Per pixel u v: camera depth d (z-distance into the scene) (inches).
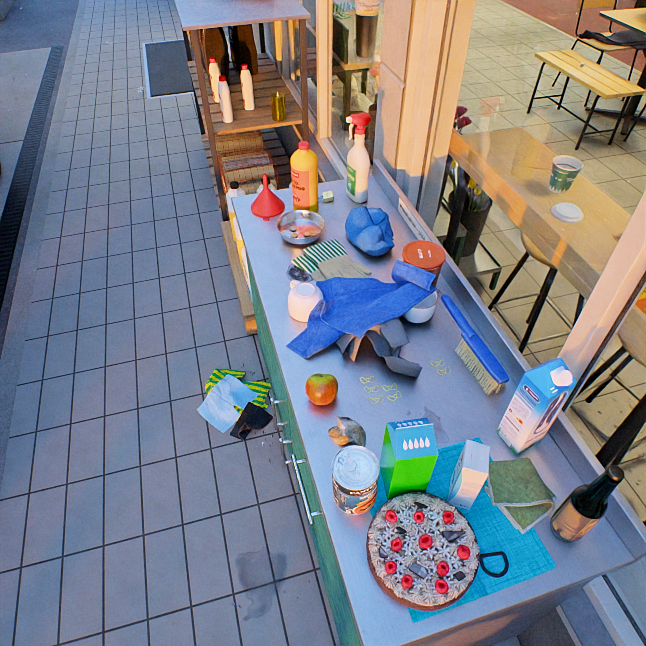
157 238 116.10
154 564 66.28
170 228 118.78
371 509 37.51
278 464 76.36
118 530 69.43
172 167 138.72
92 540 68.47
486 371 44.70
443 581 31.82
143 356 91.41
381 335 47.52
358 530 36.47
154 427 81.00
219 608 62.56
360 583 33.96
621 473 29.63
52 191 130.89
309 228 61.45
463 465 33.49
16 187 132.49
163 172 136.89
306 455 40.86
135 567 66.01
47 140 151.15
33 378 88.04
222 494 73.07
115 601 63.11
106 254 112.18
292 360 47.63
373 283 53.55
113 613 62.14
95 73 189.36
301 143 58.42
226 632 60.70
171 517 70.72
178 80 182.45
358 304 51.30
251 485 74.02
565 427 39.64
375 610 32.78
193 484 74.17
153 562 66.46
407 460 33.52
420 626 32.10
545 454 40.56
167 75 186.06
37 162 141.91
